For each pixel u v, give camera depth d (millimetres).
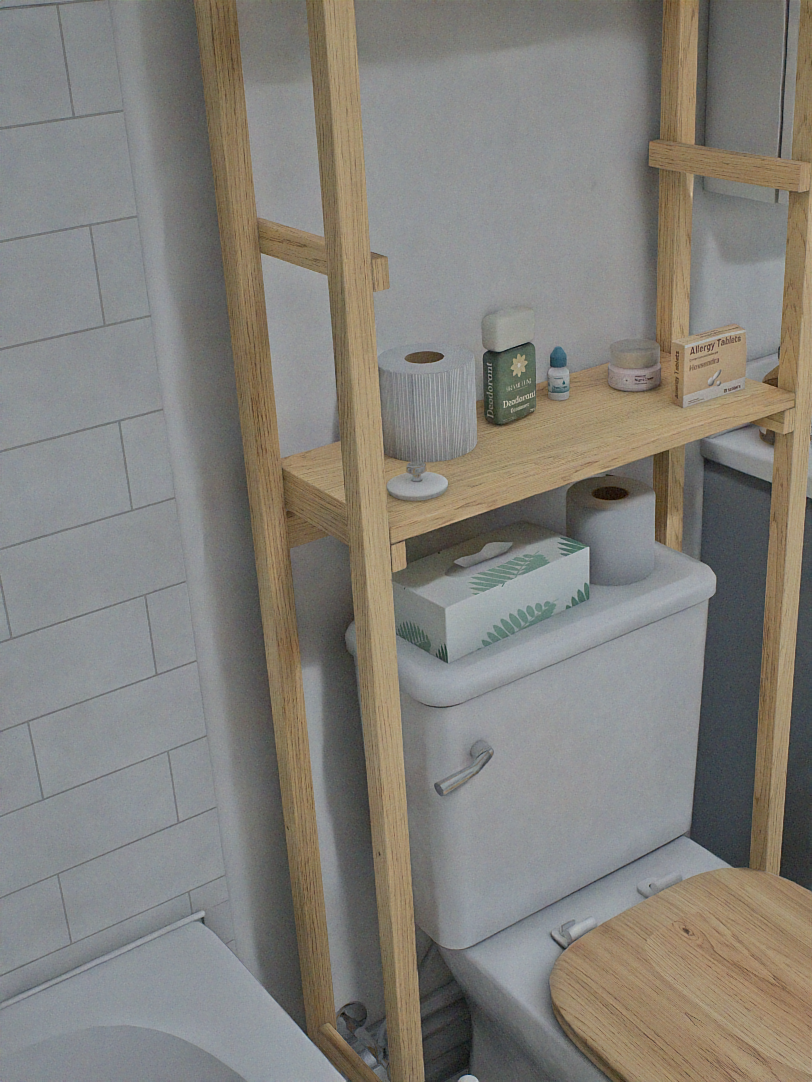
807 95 1525
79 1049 1579
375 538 1369
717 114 1775
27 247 1346
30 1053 1561
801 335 1628
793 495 1715
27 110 1304
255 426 1494
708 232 1864
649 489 1731
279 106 1456
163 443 1496
